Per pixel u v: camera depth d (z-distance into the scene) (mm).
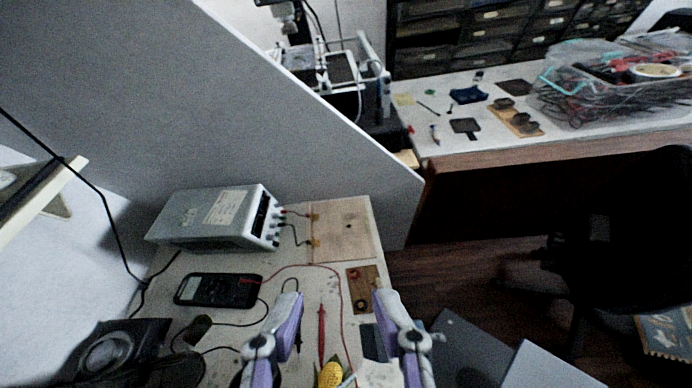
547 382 424
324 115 362
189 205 478
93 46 250
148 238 434
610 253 483
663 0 958
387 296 111
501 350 892
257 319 450
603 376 818
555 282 1034
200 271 536
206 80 295
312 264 508
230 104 330
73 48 251
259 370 70
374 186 582
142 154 410
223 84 302
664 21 906
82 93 298
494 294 1035
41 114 321
